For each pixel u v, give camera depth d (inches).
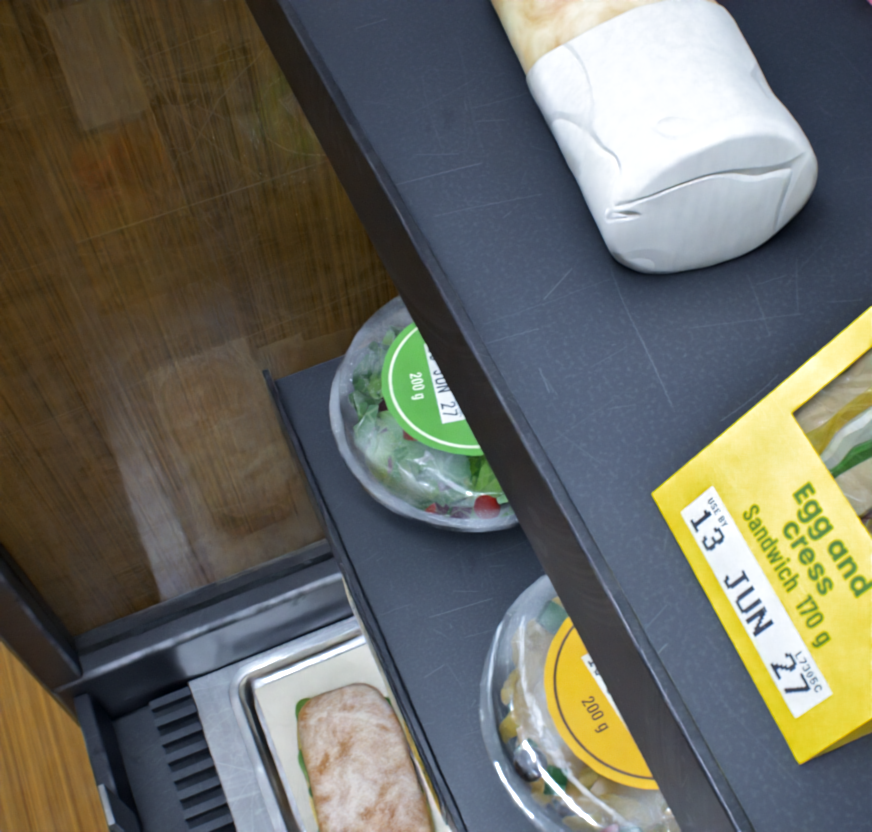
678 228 11.83
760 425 10.35
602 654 10.90
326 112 14.30
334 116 13.90
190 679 36.95
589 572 10.30
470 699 22.32
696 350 11.98
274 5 15.07
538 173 13.46
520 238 12.92
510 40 13.60
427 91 14.32
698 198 11.52
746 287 12.40
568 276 12.59
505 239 12.92
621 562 10.70
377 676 36.57
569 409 11.65
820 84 14.12
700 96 11.20
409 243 12.48
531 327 12.23
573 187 13.31
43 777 52.09
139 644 34.71
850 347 9.86
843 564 9.59
